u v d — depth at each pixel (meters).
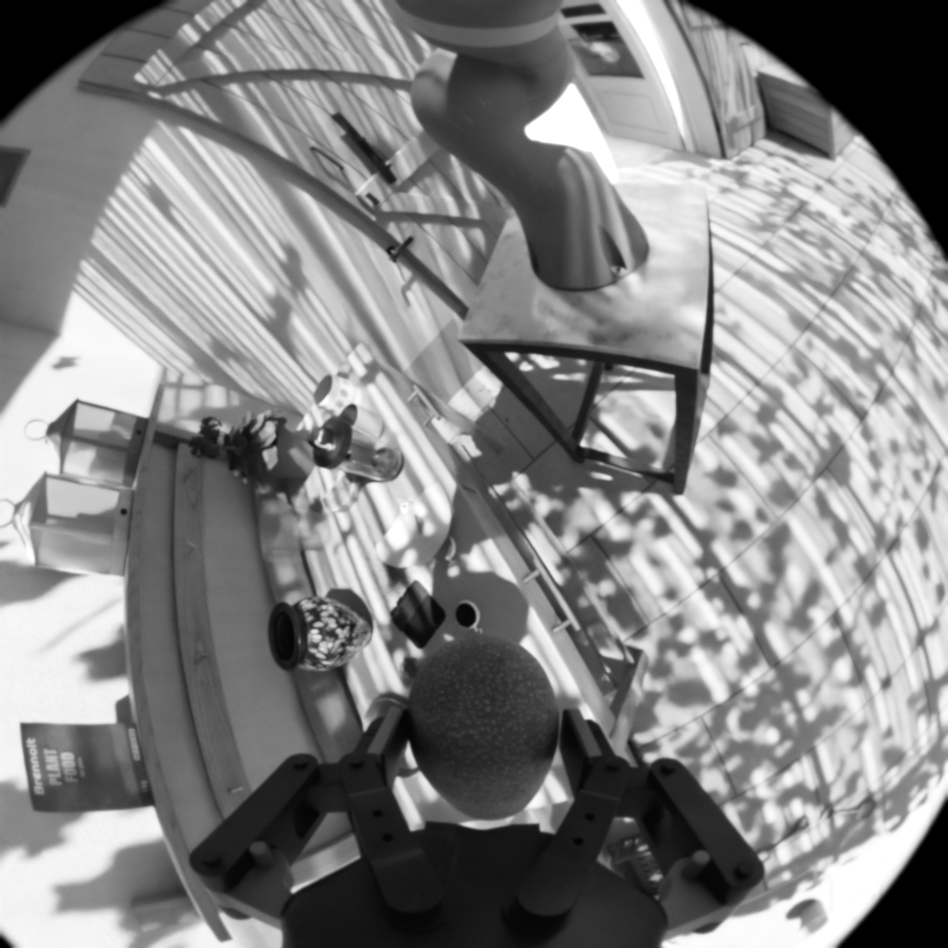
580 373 1.318
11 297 0.371
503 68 0.134
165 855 0.267
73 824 0.189
